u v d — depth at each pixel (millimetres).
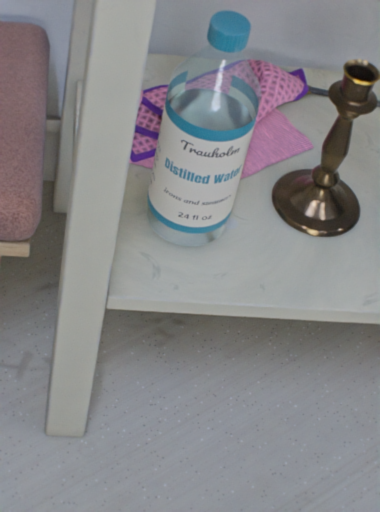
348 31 1234
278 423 1190
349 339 1282
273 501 1127
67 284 951
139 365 1212
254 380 1223
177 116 921
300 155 1133
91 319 990
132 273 996
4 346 1199
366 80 981
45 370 1187
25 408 1152
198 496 1117
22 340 1208
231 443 1165
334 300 1013
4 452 1114
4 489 1087
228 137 924
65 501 1089
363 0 1202
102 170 850
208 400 1196
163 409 1179
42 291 1256
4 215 991
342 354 1266
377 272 1044
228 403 1197
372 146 1161
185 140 931
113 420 1160
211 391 1204
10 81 1089
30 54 1122
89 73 778
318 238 1061
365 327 1297
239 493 1127
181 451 1149
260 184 1096
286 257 1038
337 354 1265
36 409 1154
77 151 837
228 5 1199
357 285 1030
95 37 754
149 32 753
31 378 1178
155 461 1136
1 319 1222
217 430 1173
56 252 1297
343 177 1122
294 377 1234
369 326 1299
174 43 1236
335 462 1169
